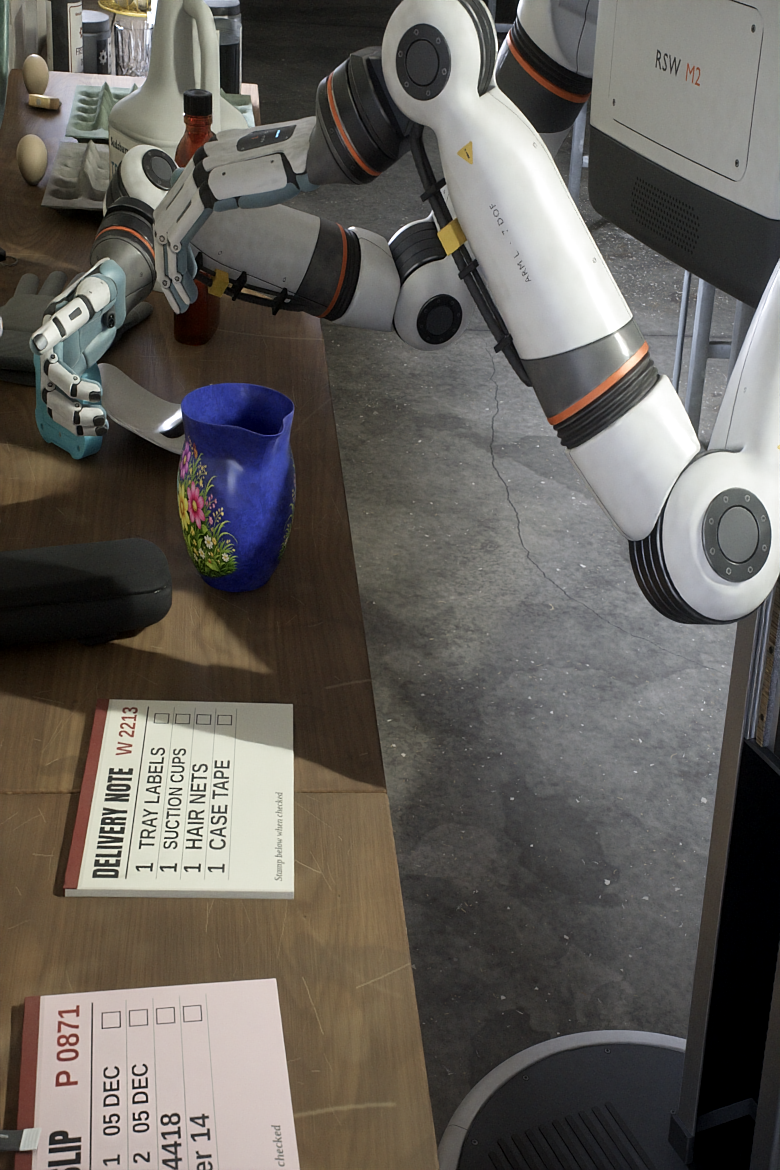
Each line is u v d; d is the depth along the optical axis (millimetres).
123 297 1476
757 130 1258
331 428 1669
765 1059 1708
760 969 1844
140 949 998
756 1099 1899
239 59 2871
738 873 1779
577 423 1067
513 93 1562
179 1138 870
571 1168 1840
